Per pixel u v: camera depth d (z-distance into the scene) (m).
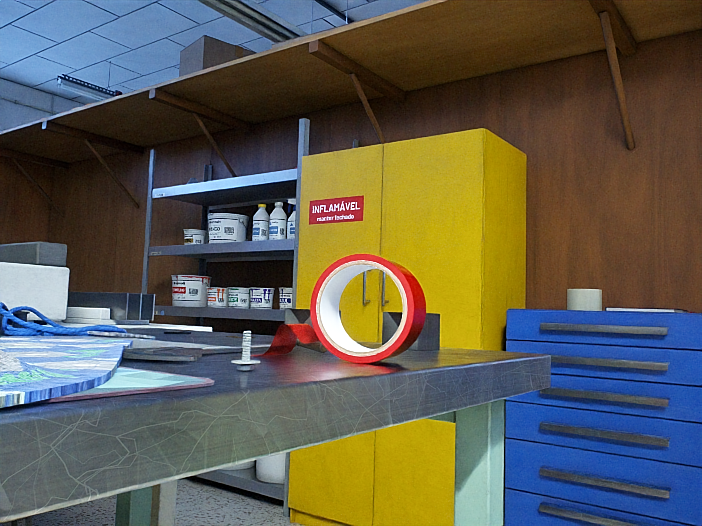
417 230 2.448
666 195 2.407
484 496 0.625
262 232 3.217
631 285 2.452
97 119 3.827
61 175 5.103
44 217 5.118
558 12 2.300
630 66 2.531
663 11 2.267
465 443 0.642
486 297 2.300
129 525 0.955
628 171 2.498
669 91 2.435
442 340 2.339
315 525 2.658
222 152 3.956
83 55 7.837
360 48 2.671
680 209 2.374
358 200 2.631
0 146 4.579
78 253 4.843
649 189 2.445
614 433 1.981
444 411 0.463
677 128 2.406
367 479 2.478
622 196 2.503
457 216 2.350
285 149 3.632
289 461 2.816
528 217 2.726
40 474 0.215
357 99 3.313
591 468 2.044
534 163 2.733
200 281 3.560
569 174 2.637
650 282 2.413
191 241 3.598
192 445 0.270
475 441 0.636
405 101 3.165
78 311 1.155
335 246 2.683
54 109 9.353
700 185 2.341
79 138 4.096
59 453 0.221
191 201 3.812
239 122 3.725
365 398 0.378
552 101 2.710
